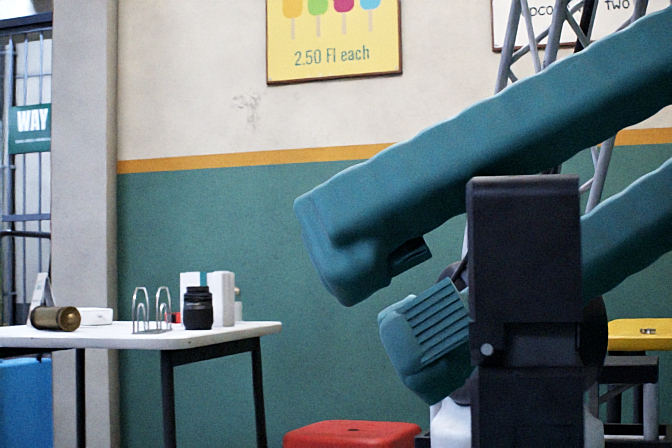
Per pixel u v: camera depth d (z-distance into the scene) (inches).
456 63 104.28
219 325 85.36
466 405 39.78
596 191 37.51
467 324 18.30
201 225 113.13
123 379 115.75
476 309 13.02
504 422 12.89
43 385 129.74
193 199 113.59
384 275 15.70
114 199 116.47
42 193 358.14
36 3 239.95
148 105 116.06
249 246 111.10
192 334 75.15
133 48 117.05
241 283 111.25
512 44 37.40
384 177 15.57
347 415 106.67
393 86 106.43
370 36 106.96
